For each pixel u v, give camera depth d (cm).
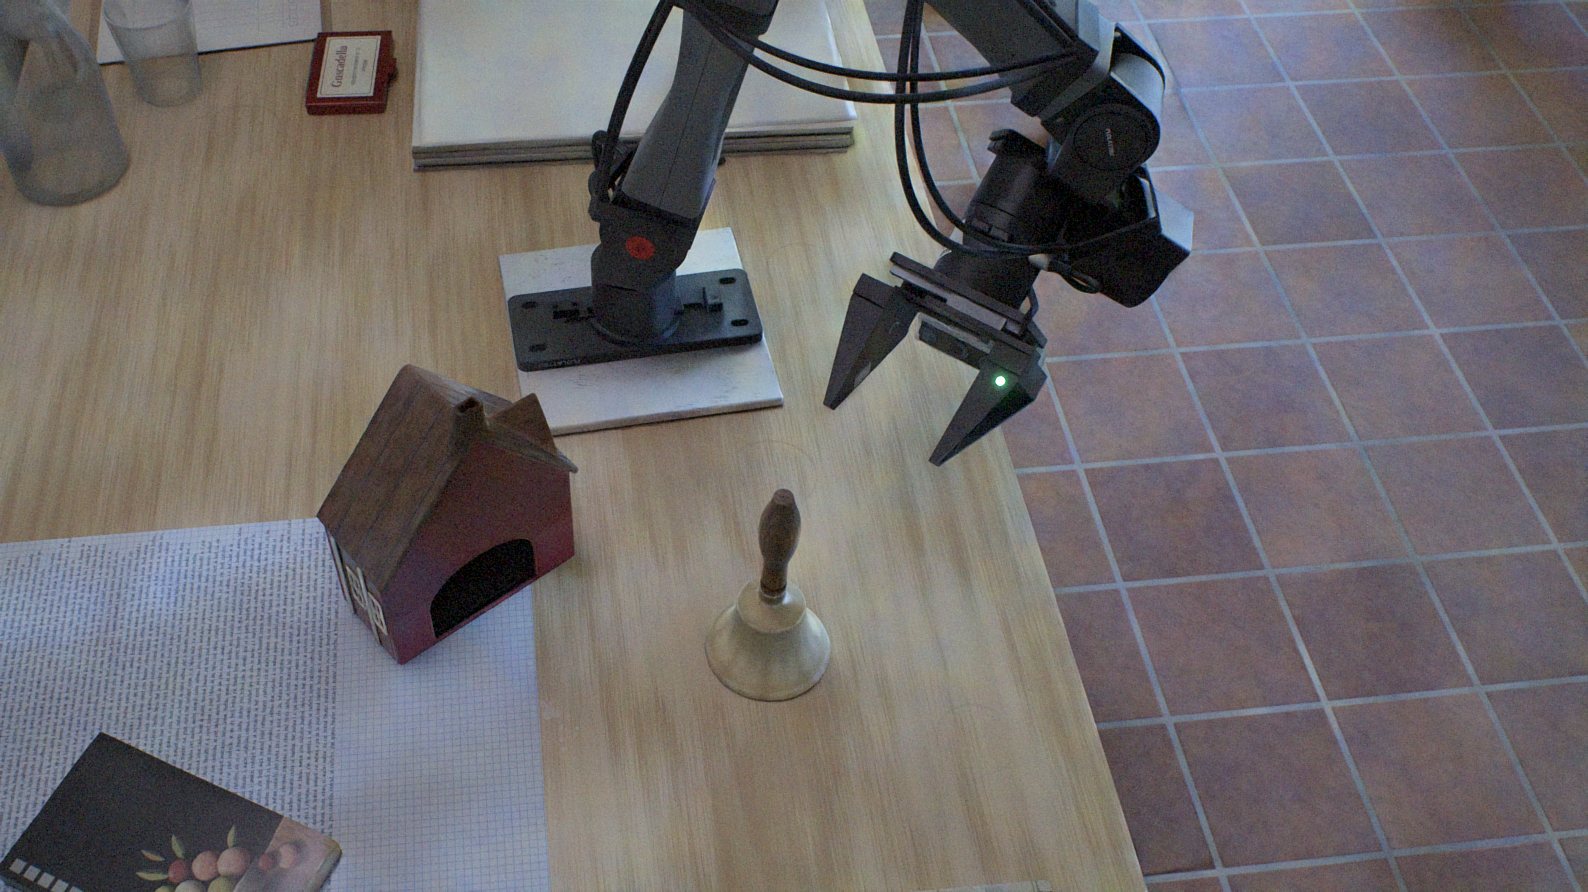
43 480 112.9
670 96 100.0
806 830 95.2
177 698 101.2
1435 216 244.9
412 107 139.8
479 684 101.7
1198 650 194.1
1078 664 192.9
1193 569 201.9
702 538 109.2
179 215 130.9
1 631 104.5
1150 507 208.4
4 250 128.4
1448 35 275.4
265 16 148.0
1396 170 251.9
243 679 102.0
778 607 98.2
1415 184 249.8
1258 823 179.2
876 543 108.9
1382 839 177.7
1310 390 221.5
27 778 97.5
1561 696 189.4
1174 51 272.2
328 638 104.0
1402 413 218.7
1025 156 99.4
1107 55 91.3
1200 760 184.4
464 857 94.1
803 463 113.5
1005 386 97.7
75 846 92.8
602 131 117.2
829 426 115.7
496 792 96.8
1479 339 227.8
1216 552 203.6
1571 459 213.3
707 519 110.3
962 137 257.3
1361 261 238.4
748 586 99.9
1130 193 99.4
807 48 140.0
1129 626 196.4
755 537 109.3
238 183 133.4
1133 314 231.3
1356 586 200.0
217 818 93.9
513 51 140.0
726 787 97.0
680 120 100.7
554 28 142.1
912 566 107.6
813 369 119.3
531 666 102.6
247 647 103.6
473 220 130.2
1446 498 209.1
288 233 129.4
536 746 98.8
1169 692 190.3
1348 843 177.5
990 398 97.9
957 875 93.2
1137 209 98.9
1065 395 221.1
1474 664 192.5
